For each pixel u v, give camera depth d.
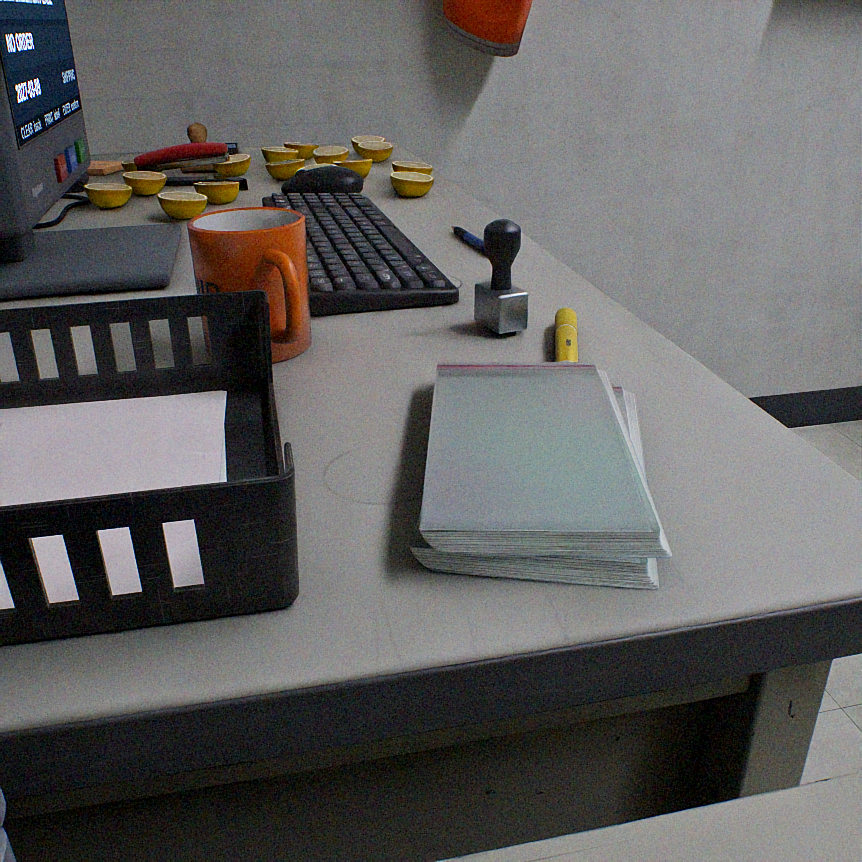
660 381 0.572
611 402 0.505
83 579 0.327
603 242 1.879
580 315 0.698
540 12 1.644
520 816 0.485
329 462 0.473
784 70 1.798
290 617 0.352
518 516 0.376
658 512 0.423
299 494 0.442
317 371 0.594
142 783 0.371
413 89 1.656
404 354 0.622
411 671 0.326
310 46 1.583
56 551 0.387
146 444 0.484
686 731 0.485
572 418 0.466
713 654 0.356
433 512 0.380
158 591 0.337
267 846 0.452
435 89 1.665
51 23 0.810
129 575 0.370
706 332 2.034
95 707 0.306
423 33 1.616
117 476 0.450
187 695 0.312
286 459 0.340
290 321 0.560
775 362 2.115
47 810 0.366
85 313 0.528
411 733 0.338
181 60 1.546
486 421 0.463
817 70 1.814
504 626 0.345
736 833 0.336
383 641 0.338
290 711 0.320
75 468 0.459
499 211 1.798
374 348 0.634
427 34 1.618
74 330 0.678
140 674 0.321
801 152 1.888
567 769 0.477
